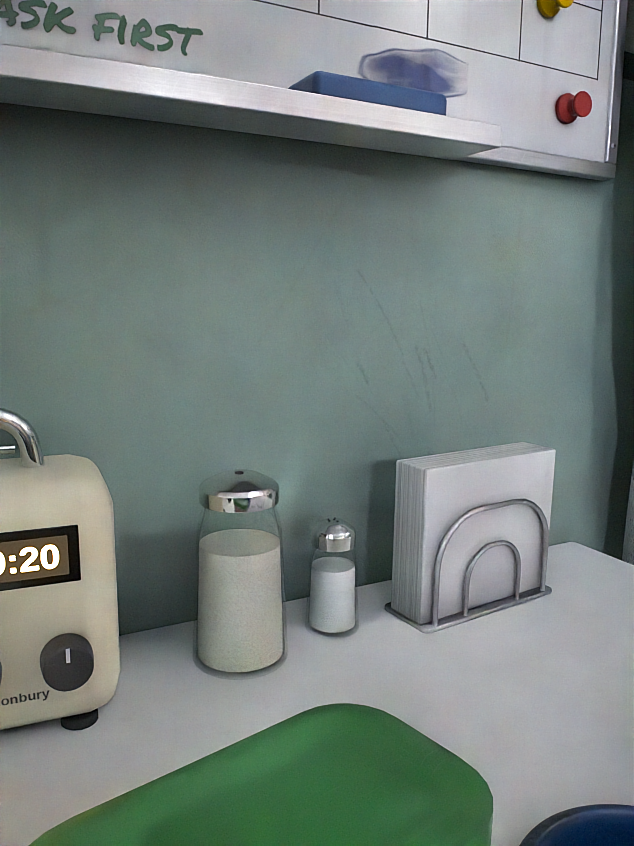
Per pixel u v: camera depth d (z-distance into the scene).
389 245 0.576
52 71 0.370
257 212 0.518
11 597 0.362
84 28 0.429
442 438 0.636
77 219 0.460
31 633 0.369
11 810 0.338
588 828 0.221
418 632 0.530
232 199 0.507
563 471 0.719
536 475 0.580
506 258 0.636
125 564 0.516
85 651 0.367
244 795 0.263
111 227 0.471
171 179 0.484
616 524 0.774
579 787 0.360
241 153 0.504
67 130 0.448
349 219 0.555
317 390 0.567
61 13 0.422
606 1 0.624
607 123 0.647
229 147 0.500
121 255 0.477
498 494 0.558
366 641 0.515
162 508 0.522
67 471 0.383
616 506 0.769
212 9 0.464
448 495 0.527
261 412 0.547
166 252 0.491
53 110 0.442
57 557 0.367
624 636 0.527
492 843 0.322
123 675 0.463
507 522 0.569
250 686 0.453
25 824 0.329
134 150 0.469
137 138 0.469
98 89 0.385
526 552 0.589
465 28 0.559
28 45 0.417
